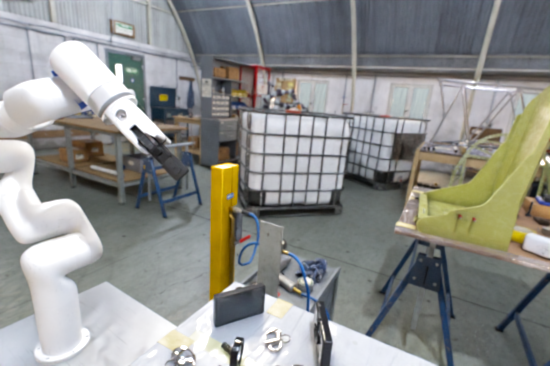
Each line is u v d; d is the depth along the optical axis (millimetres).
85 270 2214
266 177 3358
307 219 3519
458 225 1245
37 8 5603
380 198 4570
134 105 569
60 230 806
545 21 4995
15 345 825
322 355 631
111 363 794
